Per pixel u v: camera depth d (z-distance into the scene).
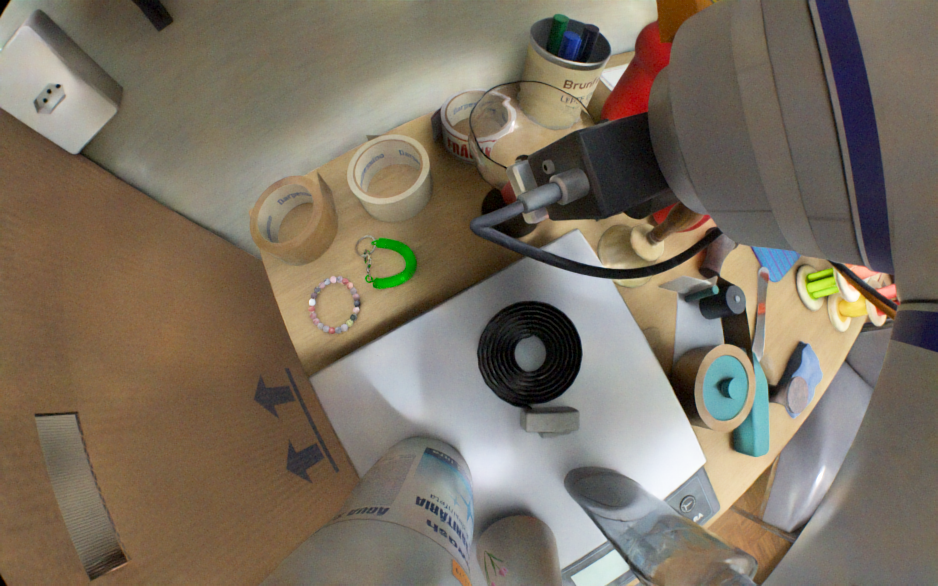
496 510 0.256
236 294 0.377
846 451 0.539
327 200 0.344
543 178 0.133
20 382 0.071
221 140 0.287
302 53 0.258
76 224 0.144
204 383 0.244
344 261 0.361
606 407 0.277
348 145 0.427
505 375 0.256
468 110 0.393
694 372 0.294
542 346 0.288
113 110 0.149
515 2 0.319
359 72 0.322
